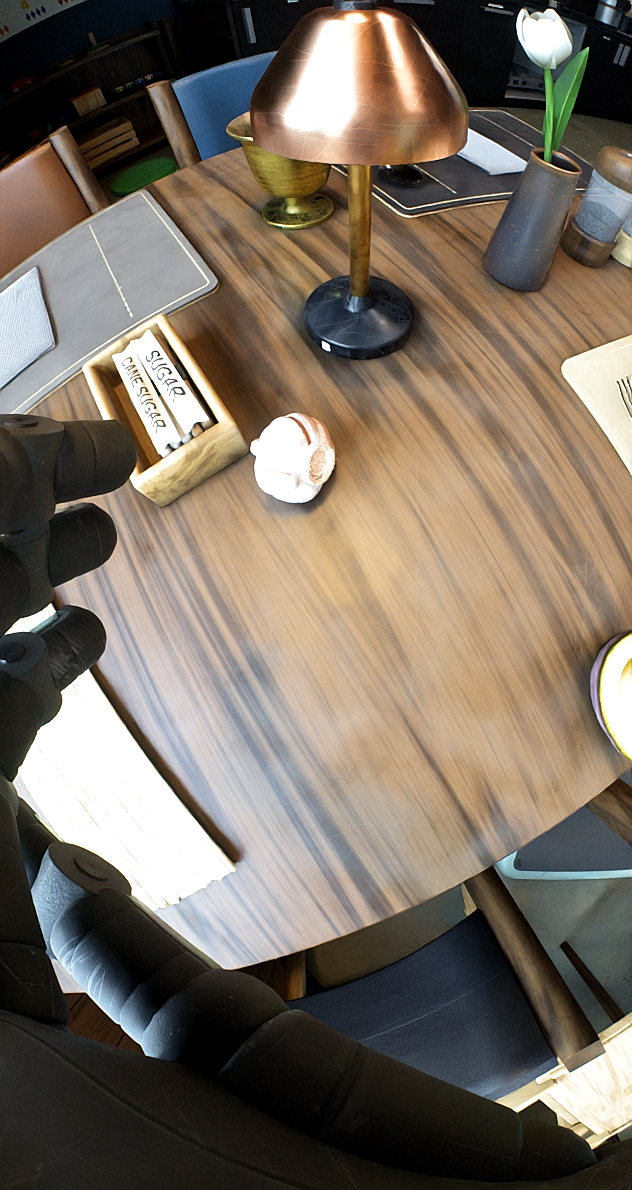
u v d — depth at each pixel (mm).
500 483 255
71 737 251
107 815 246
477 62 845
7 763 52
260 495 265
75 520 71
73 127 875
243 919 239
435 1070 152
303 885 240
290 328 277
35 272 302
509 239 225
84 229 310
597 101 1011
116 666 262
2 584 52
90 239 306
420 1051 174
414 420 263
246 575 261
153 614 263
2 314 297
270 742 251
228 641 258
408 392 266
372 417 265
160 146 1310
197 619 261
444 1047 168
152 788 242
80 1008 328
